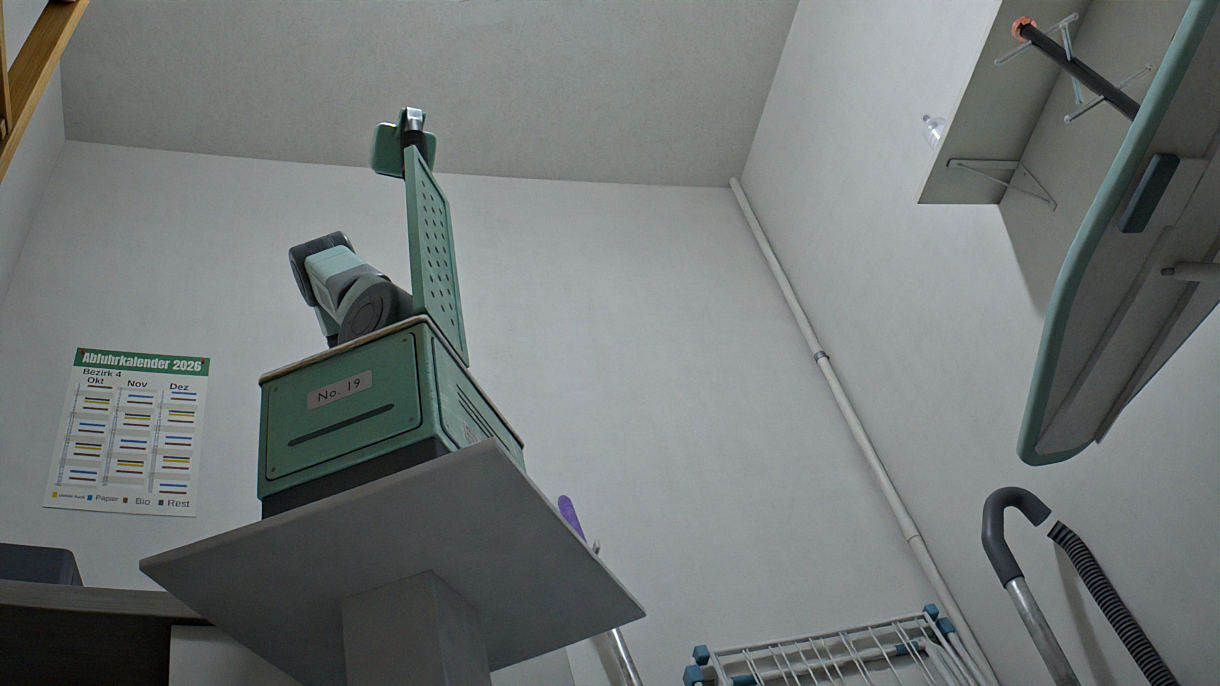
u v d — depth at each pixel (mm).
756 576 1881
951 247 2120
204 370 1862
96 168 2250
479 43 2621
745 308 2657
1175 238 1253
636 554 1847
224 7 2313
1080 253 1203
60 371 1696
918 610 1902
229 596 745
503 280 2458
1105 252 1208
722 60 2922
